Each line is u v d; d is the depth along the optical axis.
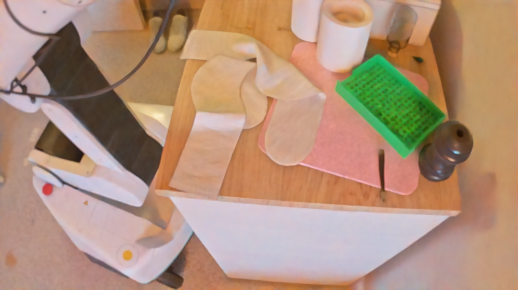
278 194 0.487
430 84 0.570
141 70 1.684
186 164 0.506
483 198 0.448
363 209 0.487
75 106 0.620
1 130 1.556
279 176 0.499
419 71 0.582
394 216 0.523
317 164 0.502
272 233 0.655
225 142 0.521
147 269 0.950
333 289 1.229
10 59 0.266
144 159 0.853
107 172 0.804
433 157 0.455
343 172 0.496
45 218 1.348
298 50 0.596
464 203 0.507
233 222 0.615
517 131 0.370
